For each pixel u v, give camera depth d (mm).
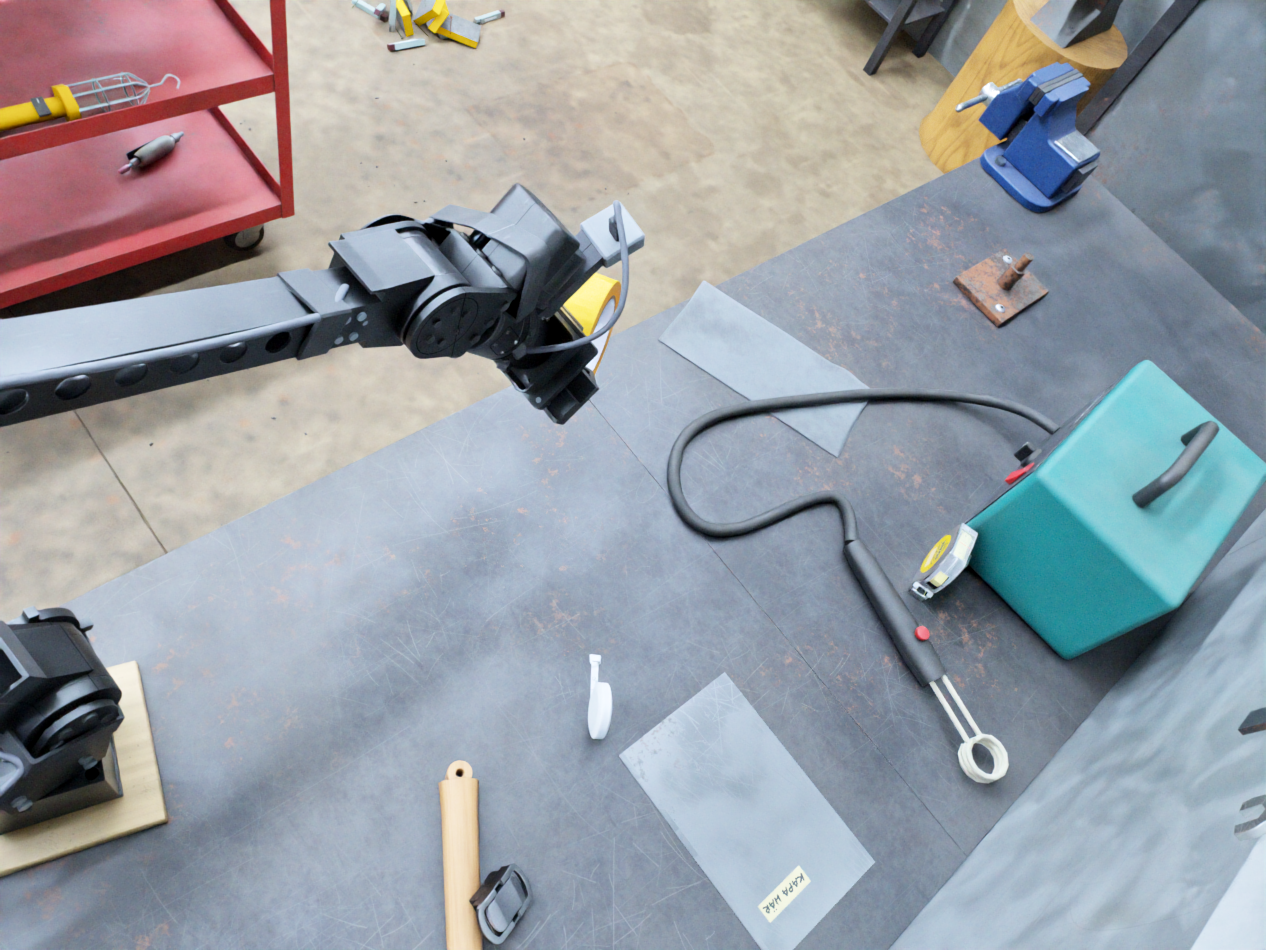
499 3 2896
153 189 2031
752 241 2681
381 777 840
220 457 1907
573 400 749
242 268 2149
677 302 2480
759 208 2761
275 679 856
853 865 921
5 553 1700
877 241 1410
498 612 949
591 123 2739
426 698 886
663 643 983
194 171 2086
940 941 820
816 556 1093
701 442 1129
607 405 1116
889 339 1311
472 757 871
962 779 1003
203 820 784
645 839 878
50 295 1980
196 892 758
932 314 1363
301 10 2630
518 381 741
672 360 1180
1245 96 1908
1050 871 784
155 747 801
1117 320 1481
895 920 907
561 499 1035
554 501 1031
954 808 983
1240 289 2080
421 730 870
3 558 1695
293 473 1934
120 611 848
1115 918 640
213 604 874
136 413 1903
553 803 871
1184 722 861
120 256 1885
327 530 941
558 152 2638
